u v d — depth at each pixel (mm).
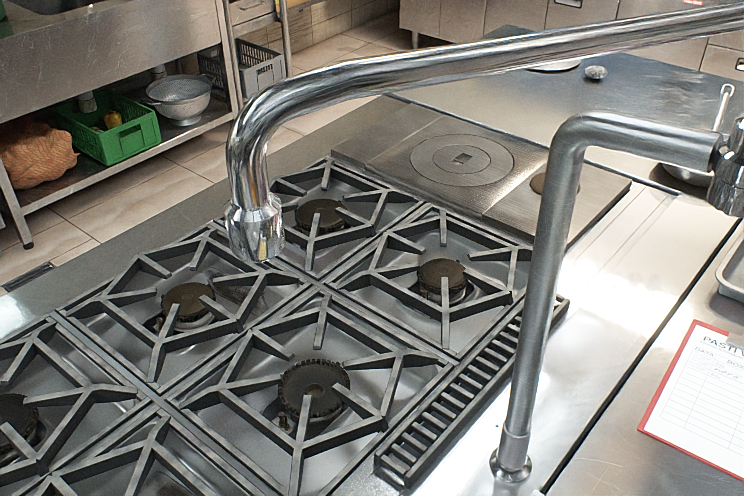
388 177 1765
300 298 1408
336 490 1057
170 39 3119
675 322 1328
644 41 448
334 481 1064
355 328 1289
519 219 1592
